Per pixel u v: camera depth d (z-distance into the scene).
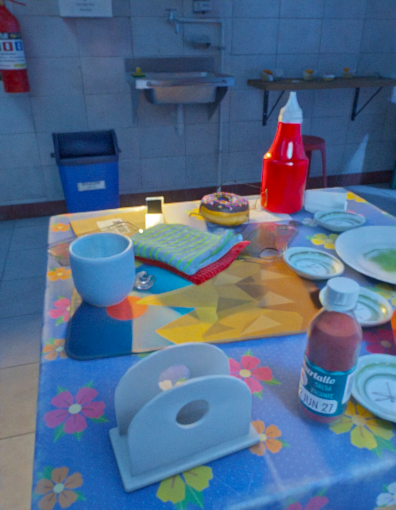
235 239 0.734
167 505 0.361
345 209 0.912
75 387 0.478
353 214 0.866
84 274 0.568
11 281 2.105
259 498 0.367
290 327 0.570
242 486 0.377
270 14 2.644
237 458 0.401
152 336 0.552
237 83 2.779
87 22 2.395
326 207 0.917
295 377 0.494
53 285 0.665
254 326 0.571
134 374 0.386
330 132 3.126
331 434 0.425
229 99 2.812
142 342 0.541
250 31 2.656
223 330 0.563
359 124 3.162
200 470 0.390
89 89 2.552
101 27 2.425
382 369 0.489
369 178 3.407
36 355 1.635
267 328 0.568
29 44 2.366
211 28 2.586
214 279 0.677
